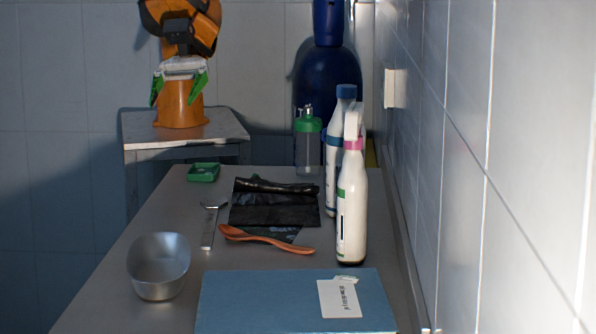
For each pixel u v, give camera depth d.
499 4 0.576
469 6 0.708
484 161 0.629
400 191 1.443
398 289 1.194
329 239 1.399
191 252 1.337
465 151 0.723
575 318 0.383
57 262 2.799
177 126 2.291
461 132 0.750
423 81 1.080
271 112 2.631
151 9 1.833
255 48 2.588
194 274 1.247
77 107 2.669
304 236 1.413
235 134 2.222
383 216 1.519
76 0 2.589
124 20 2.594
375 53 2.446
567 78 0.402
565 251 0.402
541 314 0.447
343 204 1.259
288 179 1.759
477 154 0.661
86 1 2.588
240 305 1.100
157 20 1.838
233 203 1.574
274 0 2.550
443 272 0.857
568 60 0.401
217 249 1.351
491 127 0.602
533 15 0.474
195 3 1.805
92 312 1.113
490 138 0.605
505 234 0.547
